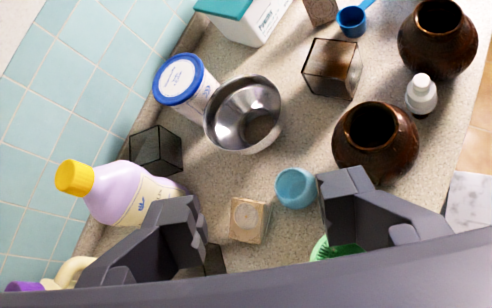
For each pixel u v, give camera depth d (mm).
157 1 692
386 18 634
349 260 61
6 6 463
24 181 578
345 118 470
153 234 97
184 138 745
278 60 707
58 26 541
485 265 51
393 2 638
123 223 565
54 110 588
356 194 92
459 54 465
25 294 69
